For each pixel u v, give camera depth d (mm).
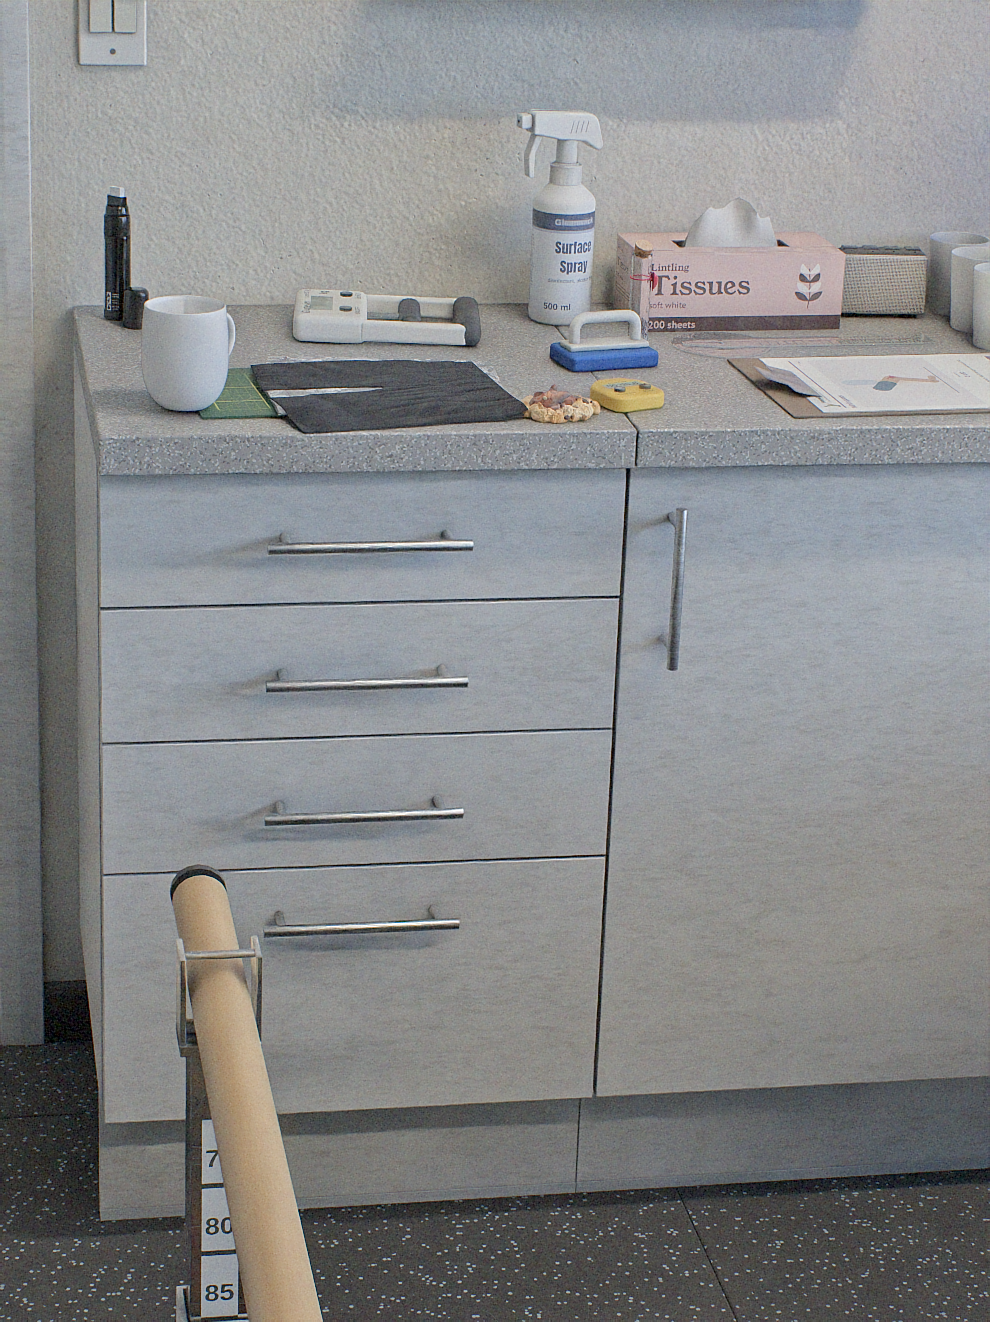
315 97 3290
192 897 2017
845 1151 3379
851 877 3185
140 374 3058
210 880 2042
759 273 3309
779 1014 3228
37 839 3518
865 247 3395
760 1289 3161
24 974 3575
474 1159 3297
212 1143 1938
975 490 3056
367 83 3295
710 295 3305
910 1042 3269
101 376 3045
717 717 3093
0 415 3337
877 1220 3302
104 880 3034
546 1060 3196
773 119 3391
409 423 2913
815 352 3250
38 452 3373
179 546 2926
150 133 3272
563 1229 3259
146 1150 3222
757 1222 3288
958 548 3075
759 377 3130
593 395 3015
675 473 2991
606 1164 3330
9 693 3451
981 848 3201
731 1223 3284
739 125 3386
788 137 3401
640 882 3143
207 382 2903
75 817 3533
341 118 3304
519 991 3162
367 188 3336
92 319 3263
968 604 3099
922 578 3079
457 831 3085
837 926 3203
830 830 3161
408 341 3202
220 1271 1972
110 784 2999
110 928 3053
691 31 3339
